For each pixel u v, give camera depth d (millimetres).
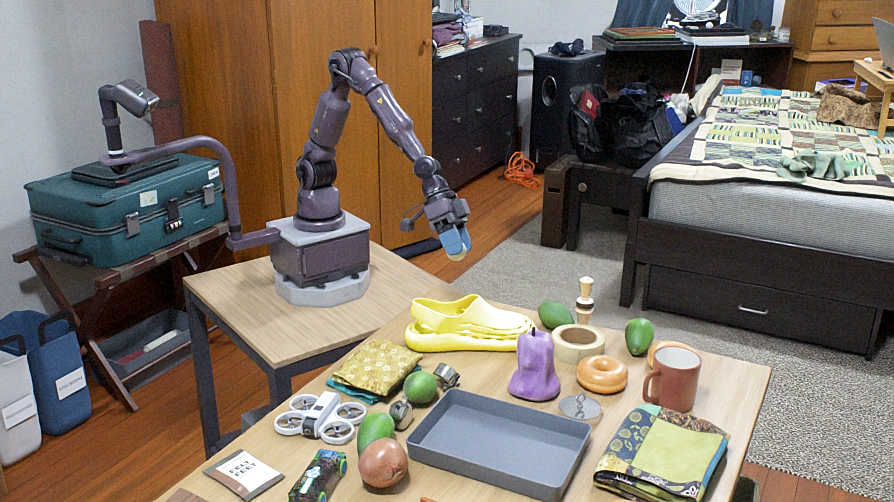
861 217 2891
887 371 2939
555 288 3603
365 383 1442
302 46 3049
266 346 1793
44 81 2812
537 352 1417
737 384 1496
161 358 2873
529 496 1206
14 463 2453
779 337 3178
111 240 2516
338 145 3377
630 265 3349
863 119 3807
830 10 4988
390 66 3565
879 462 2451
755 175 3076
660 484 1172
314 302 1969
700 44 5088
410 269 2181
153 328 3122
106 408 2744
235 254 3371
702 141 3590
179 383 2890
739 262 3117
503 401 1384
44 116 2837
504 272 3767
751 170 3162
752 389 1480
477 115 4833
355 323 1893
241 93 3054
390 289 2065
